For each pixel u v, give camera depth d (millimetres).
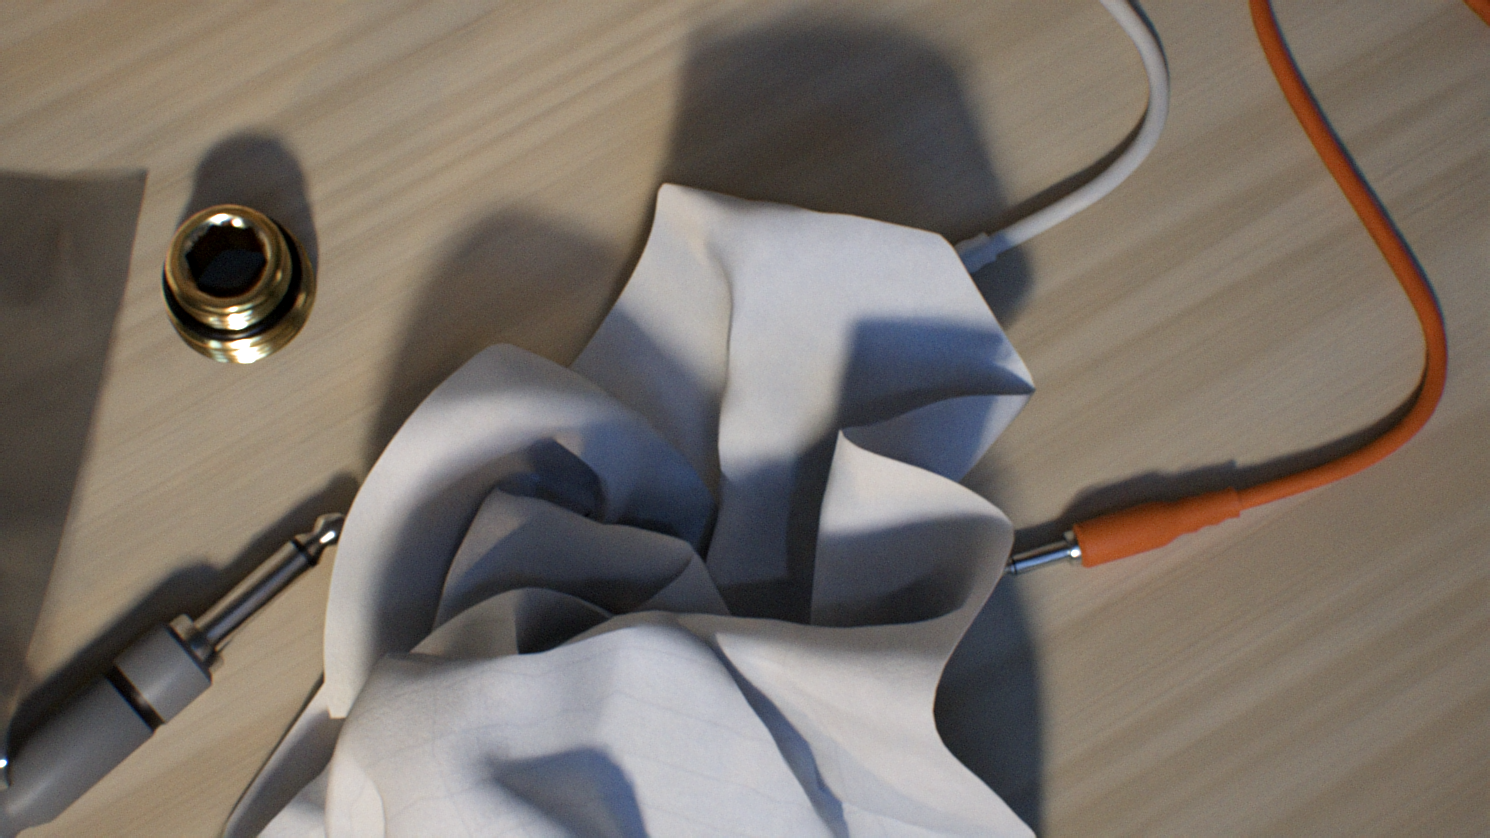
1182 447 519
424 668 436
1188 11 546
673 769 455
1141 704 504
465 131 540
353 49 546
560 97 542
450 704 429
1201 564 512
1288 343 525
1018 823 459
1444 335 522
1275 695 505
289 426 522
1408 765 501
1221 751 502
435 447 482
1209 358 524
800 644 447
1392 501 516
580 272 531
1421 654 507
